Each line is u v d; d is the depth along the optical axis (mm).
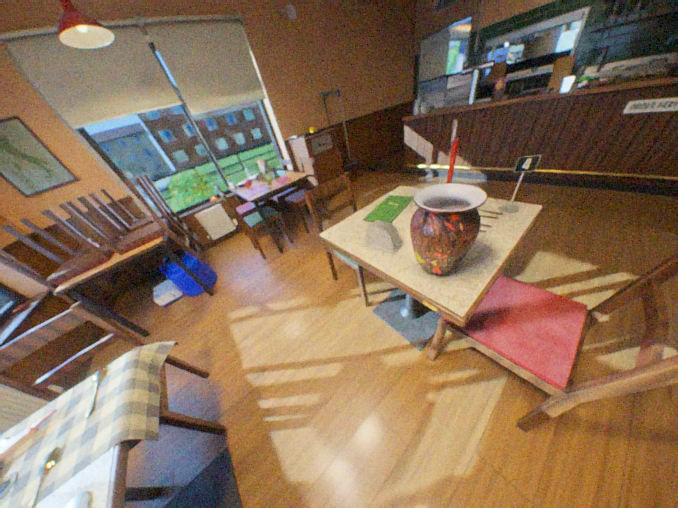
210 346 1398
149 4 1653
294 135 3028
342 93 3276
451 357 981
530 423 651
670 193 1452
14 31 1235
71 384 1289
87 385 518
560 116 1691
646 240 1212
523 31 2683
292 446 842
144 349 611
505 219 677
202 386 1164
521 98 1791
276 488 743
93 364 1507
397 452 752
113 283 1825
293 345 1253
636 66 1981
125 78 1723
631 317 901
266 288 1785
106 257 1338
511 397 798
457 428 765
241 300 1732
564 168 1852
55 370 698
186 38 1878
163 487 808
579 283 1112
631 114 1394
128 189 2119
